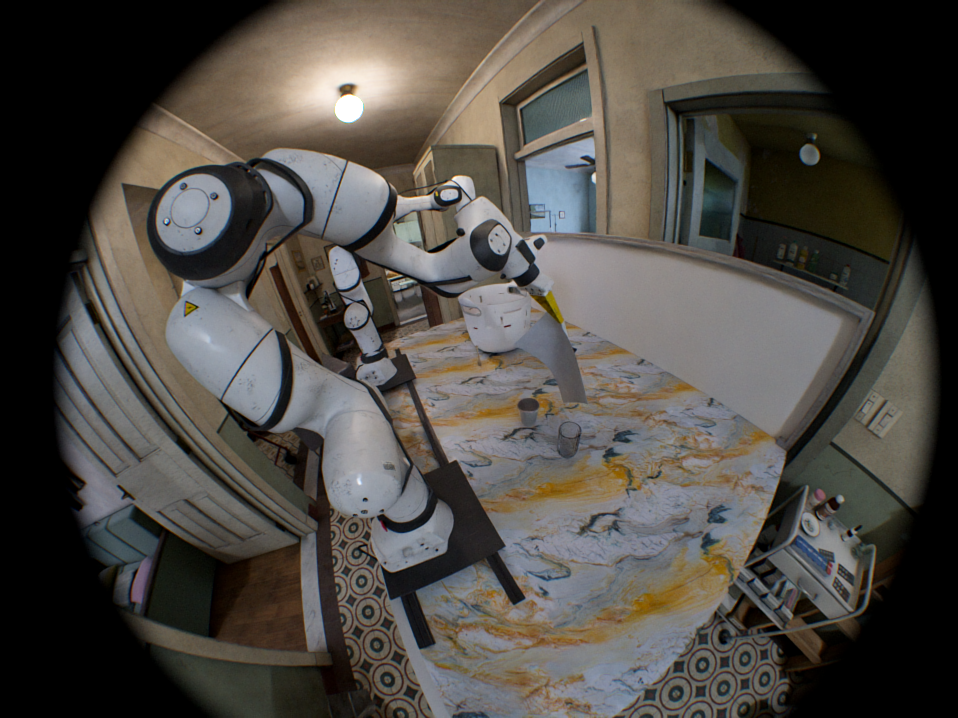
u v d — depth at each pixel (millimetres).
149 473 465
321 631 764
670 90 381
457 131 1696
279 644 621
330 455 242
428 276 422
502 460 707
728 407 719
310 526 1264
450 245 396
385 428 314
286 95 599
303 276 2843
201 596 579
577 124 882
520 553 479
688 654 541
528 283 506
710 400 771
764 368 550
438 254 424
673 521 464
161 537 528
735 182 761
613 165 792
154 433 464
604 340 1240
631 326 1055
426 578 414
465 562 443
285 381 199
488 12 404
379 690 557
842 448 322
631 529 478
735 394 680
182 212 65
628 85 486
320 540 1254
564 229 5018
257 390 180
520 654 298
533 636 326
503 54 753
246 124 630
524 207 1619
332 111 1006
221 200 88
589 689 219
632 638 283
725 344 668
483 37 603
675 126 500
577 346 1212
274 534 1073
